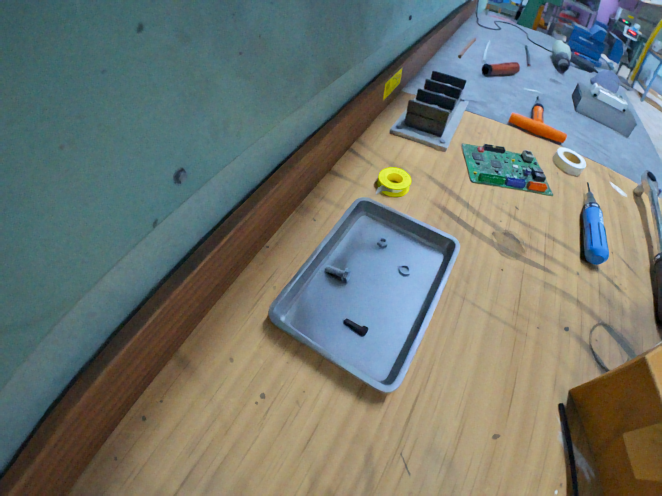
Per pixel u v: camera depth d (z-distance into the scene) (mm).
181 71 180
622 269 358
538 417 252
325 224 394
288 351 292
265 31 229
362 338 300
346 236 380
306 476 227
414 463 233
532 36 1101
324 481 225
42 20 95
